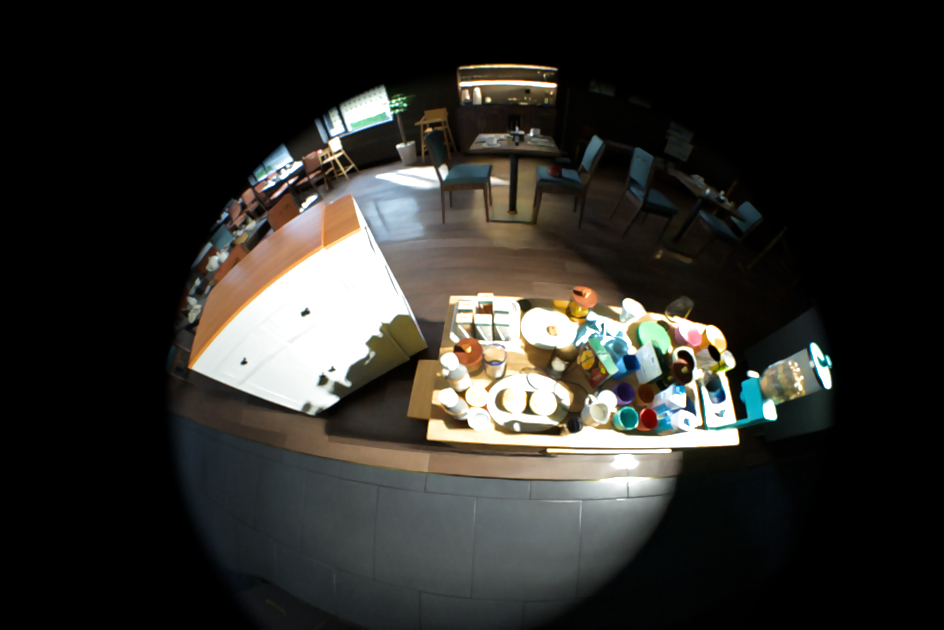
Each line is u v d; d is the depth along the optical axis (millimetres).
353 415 1256
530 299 829
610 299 1515
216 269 850
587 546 1032
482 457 1183
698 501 1069
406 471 1159
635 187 1424
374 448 1195
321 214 554
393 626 875
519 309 800
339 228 528
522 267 1607
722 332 1460
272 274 457
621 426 627
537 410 653
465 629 889
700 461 1145
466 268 1608
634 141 2084
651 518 1060
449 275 1587
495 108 1738
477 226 1798
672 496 1091
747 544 931
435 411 695
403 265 1644
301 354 765
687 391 712
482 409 641
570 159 2574
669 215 1428
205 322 432
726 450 1157
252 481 1098
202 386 1354
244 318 465
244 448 1171
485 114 1837
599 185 2212
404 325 1031
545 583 976
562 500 1112
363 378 1170
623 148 2095
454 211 1906
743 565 883
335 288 634
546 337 763
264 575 882
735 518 1007
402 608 918
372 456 1181
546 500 1114
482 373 733
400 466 1166
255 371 653
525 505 1106
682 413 549
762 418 439
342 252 555
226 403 1286
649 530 1040
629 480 1132
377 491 1124
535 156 2550
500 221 1805
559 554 1024
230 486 1068
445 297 1516
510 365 742
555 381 724
